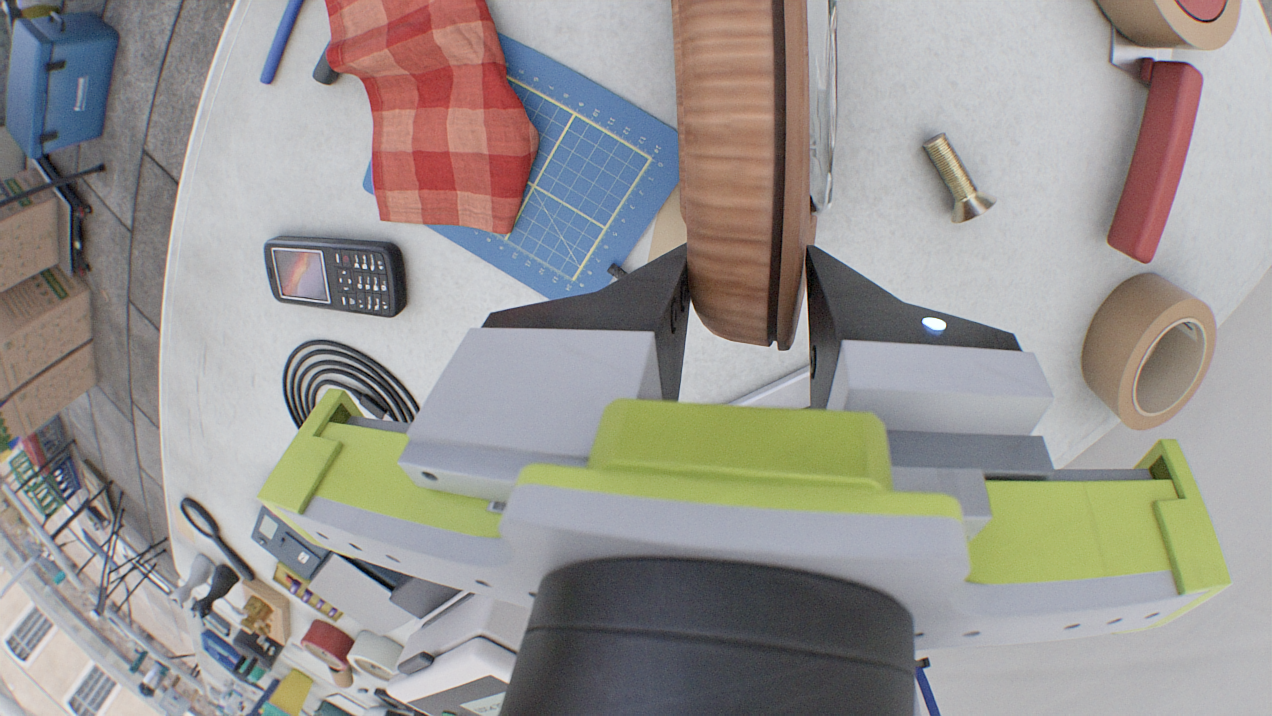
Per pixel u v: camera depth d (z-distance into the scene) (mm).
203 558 688
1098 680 241
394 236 308
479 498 79
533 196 278
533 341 89
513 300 320
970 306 266
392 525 77
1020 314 260
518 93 247
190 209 319
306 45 241
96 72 838
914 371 70
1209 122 149
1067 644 289
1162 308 190
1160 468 58
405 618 522
